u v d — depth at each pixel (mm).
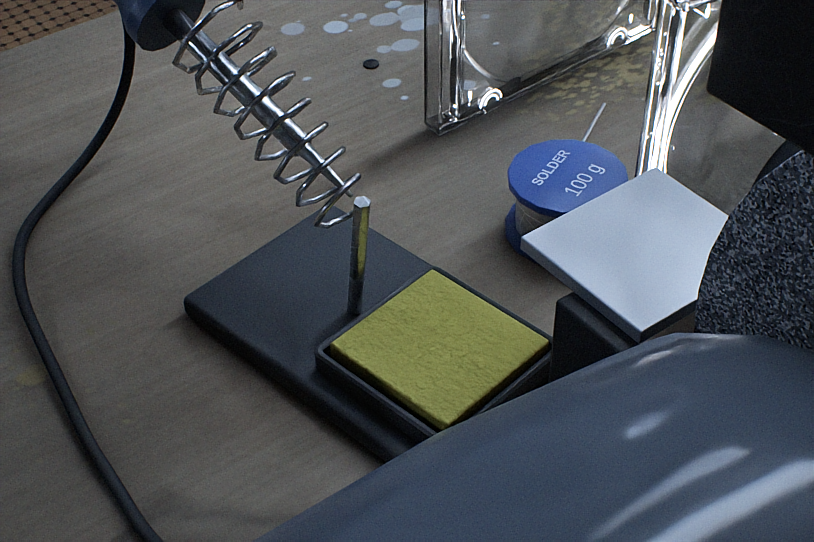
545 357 441
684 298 278
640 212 300
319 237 506
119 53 627
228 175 553
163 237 523
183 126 580
